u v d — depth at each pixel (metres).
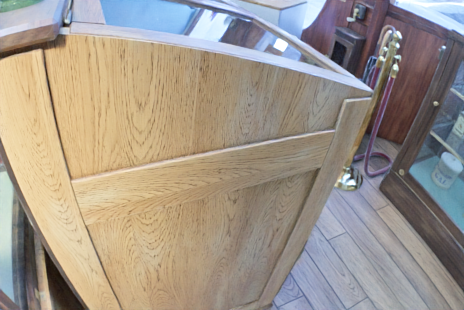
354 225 1.525
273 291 0.974
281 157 0.504
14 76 0.241
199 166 0.437
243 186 0.511
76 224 0.405
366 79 1.764
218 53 0.341
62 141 0.323
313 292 1.213
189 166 0.429
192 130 0.399
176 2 0.639
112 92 0.315
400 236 1.490
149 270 0.577
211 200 0.511
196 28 0.745
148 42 0.296
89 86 0.298
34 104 0.271
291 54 0.666
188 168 0.431
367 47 1.805
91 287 0.525
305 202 0.648
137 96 0.333
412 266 1.339
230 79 0.372
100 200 0.397
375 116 2.125
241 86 0.386
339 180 1.742
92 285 0.522
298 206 0.655
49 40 0.232
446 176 1.520
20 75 0.244
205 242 0.591
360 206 1.636
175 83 0.343
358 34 1.846
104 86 0.306
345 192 1.709
